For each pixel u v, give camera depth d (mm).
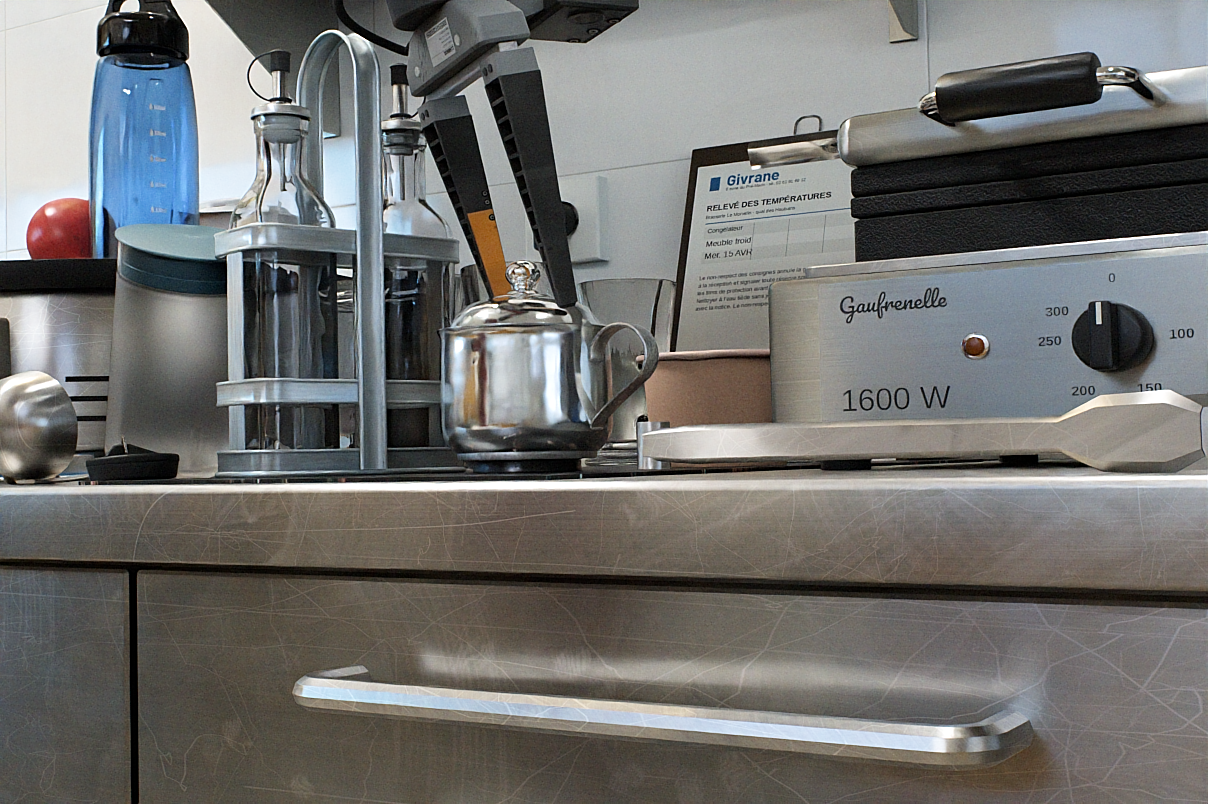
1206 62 1182
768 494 576
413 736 688
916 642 565
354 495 684
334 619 715
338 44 880
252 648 742
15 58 1941
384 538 674
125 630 790
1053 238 804
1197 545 495
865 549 555
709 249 1369
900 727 522
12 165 1938
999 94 736
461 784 673
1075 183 799
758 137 1384
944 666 559
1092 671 531
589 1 789
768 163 1361
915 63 1307
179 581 769
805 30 1362
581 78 1487
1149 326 688
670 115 1433
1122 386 698
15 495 807
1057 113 798
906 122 842
